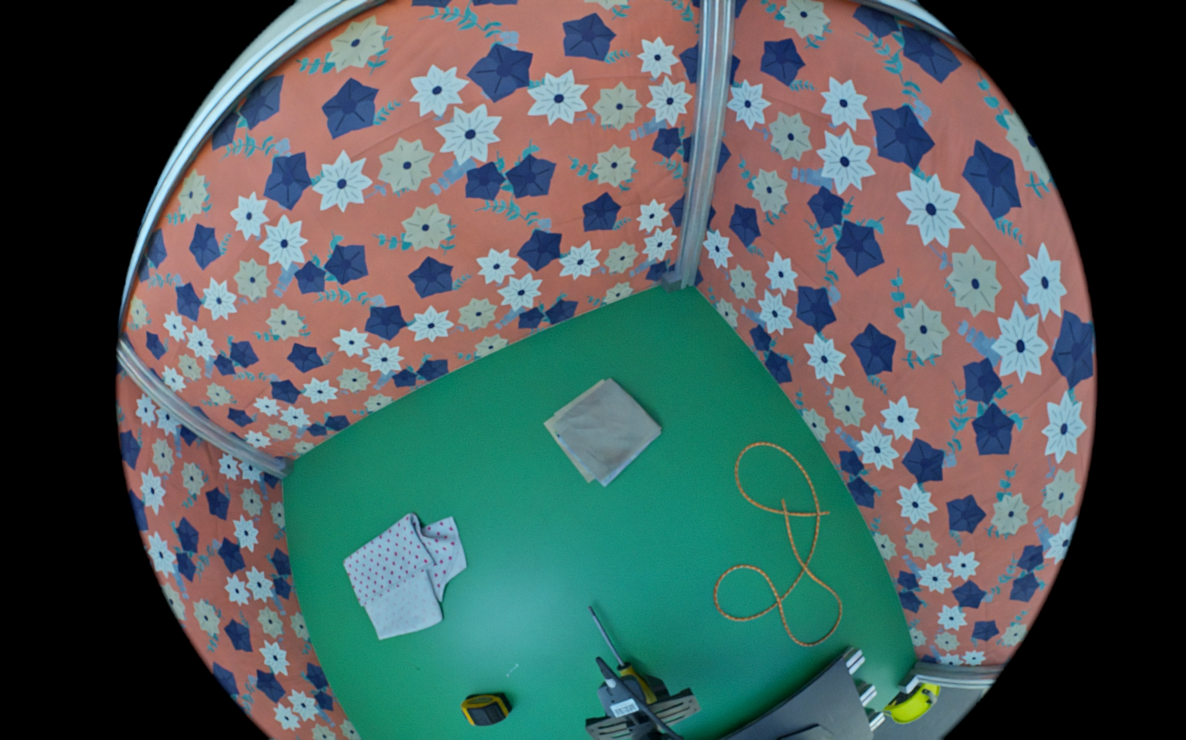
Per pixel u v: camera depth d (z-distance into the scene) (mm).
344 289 343
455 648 342
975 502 160
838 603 338
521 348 643
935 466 242
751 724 216
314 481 489
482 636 360
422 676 298
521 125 298
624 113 335
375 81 145
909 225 191
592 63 248
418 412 576
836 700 195
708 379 585
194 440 180
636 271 648
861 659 234
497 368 621
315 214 229
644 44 235
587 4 160
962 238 127
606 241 543
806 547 407
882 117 136
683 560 423
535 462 518
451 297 478
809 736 156
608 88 290
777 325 508
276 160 128
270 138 97
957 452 200
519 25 166
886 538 352
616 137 368
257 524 318
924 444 261
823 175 269
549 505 480
